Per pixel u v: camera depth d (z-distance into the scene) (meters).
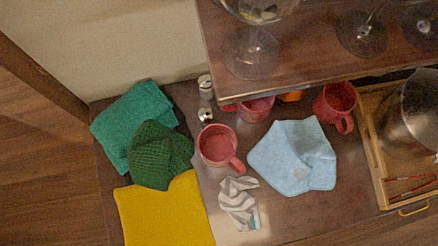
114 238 0.730
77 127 1.671
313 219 0.740
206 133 0.731
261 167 0.767
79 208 1.570
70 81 0.686
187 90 0.815
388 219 1.553
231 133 0.713
